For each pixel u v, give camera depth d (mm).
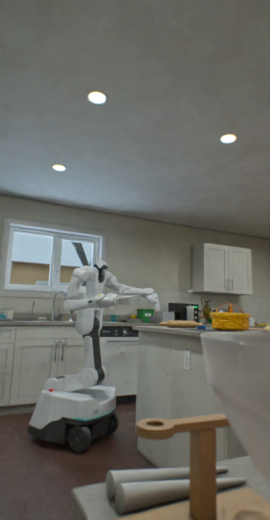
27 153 3188
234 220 5084
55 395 2774
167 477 500
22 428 3135
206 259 5114
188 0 1638
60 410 2697
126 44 1892
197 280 5202
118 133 2783
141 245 5040
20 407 3614
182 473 514
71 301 2798
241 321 2240
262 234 5867
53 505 1904
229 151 3025
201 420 421
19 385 3577
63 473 2269
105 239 4791
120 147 3006
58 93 2320
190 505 418
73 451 2631
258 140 2834
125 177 3634
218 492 490
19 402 3552
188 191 3976
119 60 2007
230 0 1638
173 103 2382
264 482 526
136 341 4114
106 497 468
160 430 381
